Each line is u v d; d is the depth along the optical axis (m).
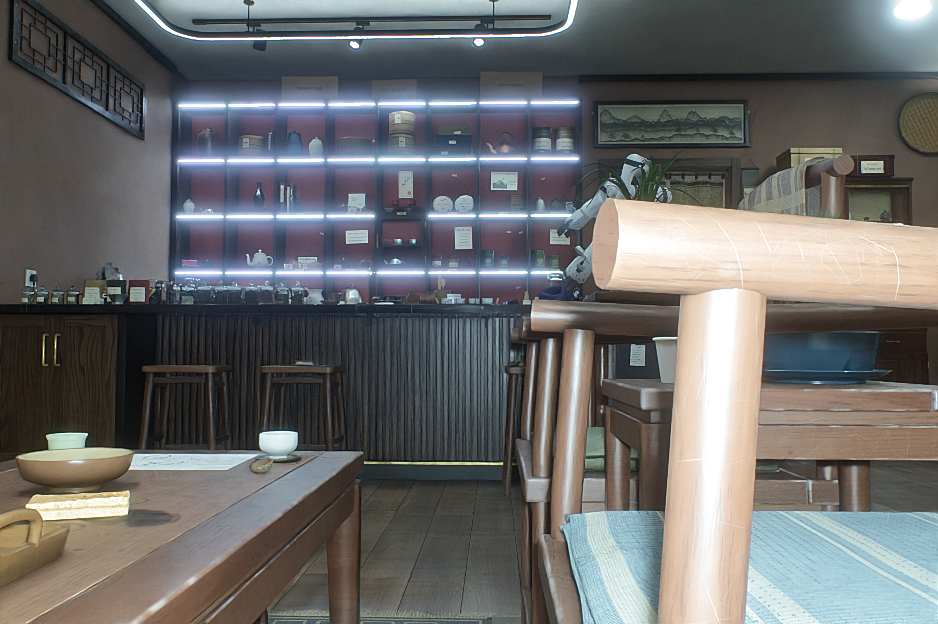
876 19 5.113
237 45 5.576
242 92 6.274
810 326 0.856
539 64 5.926
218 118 6.252
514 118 6.163
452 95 6.209
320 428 3.967
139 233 5.432
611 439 1.222
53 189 4.373
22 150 4.086
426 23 5.195
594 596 0.555
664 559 0.320
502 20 5.145
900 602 0.502
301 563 1.083
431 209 6.152
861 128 6.075
